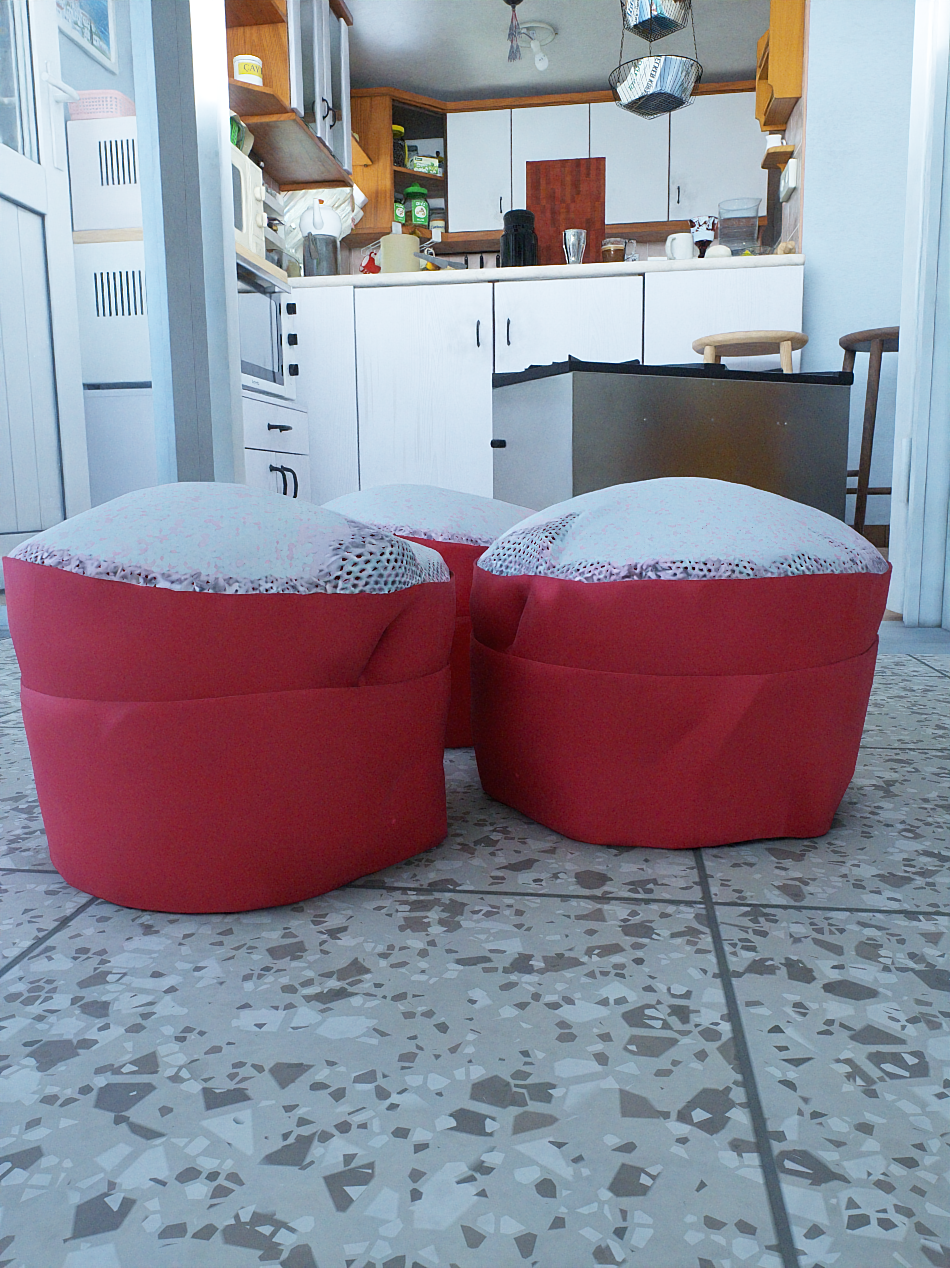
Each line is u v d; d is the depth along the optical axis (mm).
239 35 3380
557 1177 280
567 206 3281
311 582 453
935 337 1273
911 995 378
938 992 380
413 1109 312
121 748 445
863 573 527
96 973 404
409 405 3151
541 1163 286
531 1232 259
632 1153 290
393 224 4862
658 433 2020
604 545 534
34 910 466
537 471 2053
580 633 523
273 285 2792
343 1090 322
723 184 4839
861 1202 269
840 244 3052
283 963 410
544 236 3305
